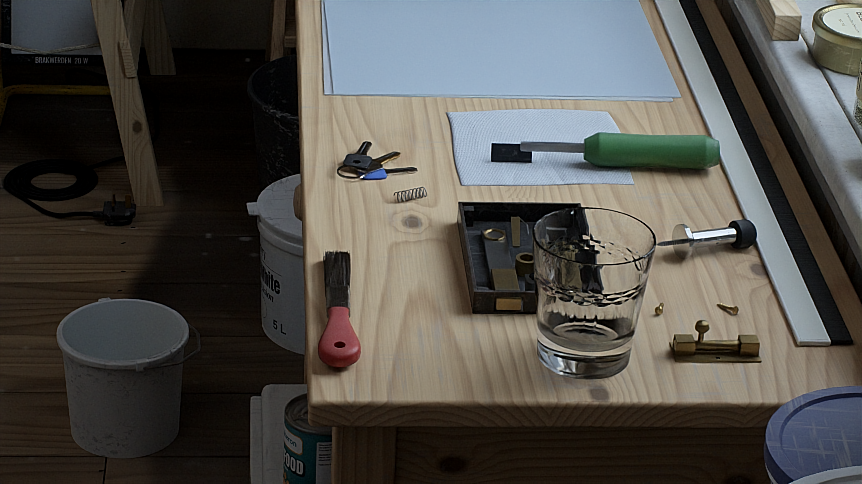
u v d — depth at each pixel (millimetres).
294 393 2466
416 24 2182
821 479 1215
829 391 1397
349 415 1563
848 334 1668
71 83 3908
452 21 2194
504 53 2127
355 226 1797
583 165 1917
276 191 3142
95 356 2938
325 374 1589
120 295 3241
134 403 2820
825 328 1676
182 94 3888
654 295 1717
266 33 4052
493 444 1631
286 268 3062
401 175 1885
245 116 3819
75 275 3288
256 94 3371
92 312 2910
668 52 2155
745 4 2114
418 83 2054
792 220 1834
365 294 1697
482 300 1673
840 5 2002
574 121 1998
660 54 2143
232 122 3794
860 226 1706
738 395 1591
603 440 1636
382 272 1730
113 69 3384
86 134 3724
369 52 2114
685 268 1759
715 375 1614
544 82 2070
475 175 1890
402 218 1813
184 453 2879
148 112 3815
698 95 2052
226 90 3912
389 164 1903
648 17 2234
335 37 2143
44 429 2914
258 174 3391
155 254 3358
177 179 3589
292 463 2226
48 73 3944
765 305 1711
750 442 1646
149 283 3283
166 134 3739
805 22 2061
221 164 3646
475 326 1661
